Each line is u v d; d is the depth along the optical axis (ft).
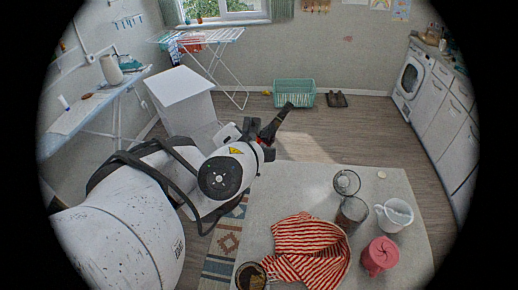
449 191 4.722
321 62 8.509
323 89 9.363
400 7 6.343
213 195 0.946
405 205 1.790
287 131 7.606
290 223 1.906
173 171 1.105
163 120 5.667
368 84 8.802
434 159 5.562
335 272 1.634
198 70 9.772
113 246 0.331
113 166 0.616
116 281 0.288
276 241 1.831
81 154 5.242
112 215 0.401
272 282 1.642
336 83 9.072
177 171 1.106
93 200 0.448
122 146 6.871
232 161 0.957
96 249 0.299
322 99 9.085
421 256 1.629
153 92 4.275
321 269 1.610
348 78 8.792
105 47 5.700
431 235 4.309
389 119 7.731
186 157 1.143
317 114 8.269
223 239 4.785
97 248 0.302
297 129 7.651
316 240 1.730
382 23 6.918
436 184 5.355
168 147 0.992
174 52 7.703
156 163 0.850
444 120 5.166
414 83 6.560
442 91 5.245
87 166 5.462
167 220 0.533
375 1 6.439
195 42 7.236
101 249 0.307
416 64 6.528
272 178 2.466
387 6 6.446
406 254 1.674
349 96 9.141
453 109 4.757
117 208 0.431
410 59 6.921
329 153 6.633
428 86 5.967
